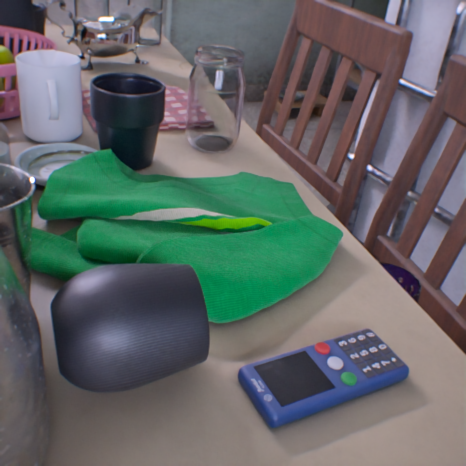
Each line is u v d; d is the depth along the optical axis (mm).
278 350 419
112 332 322
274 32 3111
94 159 596
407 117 1191
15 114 744
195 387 379
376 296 491
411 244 863
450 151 805
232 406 368
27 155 612
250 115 3082
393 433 364
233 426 355
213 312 426
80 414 350
